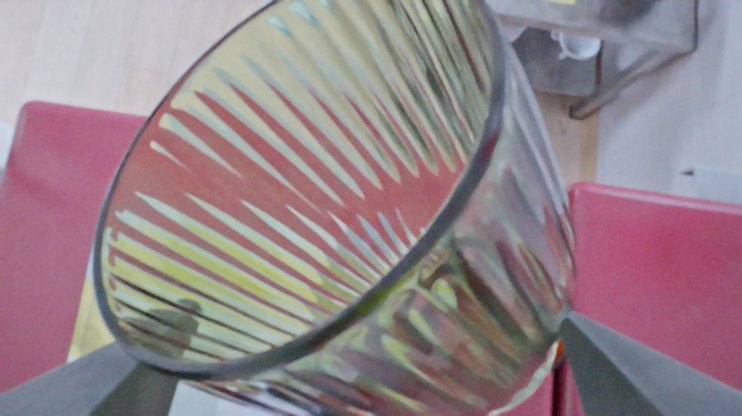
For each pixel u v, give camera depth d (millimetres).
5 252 425
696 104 1137
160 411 110
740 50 1036
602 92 1422
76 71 1440
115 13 1481
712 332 484
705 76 1122
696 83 1147
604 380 105
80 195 440
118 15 1481
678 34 1148
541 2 1121
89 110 455
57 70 1434
